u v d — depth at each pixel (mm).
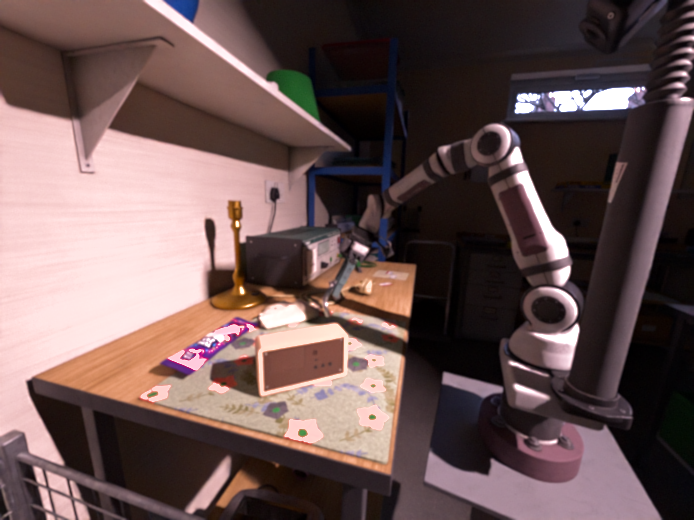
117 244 574
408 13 2018
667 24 301
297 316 655
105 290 559
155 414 383
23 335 446
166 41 416
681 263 1932
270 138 1073
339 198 2060
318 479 951
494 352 2289
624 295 345
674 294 2377
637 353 2344
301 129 921
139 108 594
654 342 2147
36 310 459
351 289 934
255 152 1007
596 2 306
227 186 879
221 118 821
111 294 571
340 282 696
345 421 370
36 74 436
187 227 742
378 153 2977
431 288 3118
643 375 2034
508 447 488
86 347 535
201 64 489
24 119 427
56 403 496
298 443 338
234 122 860
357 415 381
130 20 372
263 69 1012
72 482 531
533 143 2600
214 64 488
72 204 494
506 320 2351
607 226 353
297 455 331
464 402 649
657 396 1228
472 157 515
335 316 703
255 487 918
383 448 331
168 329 616
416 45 2424
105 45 435
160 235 667
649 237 327
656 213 321
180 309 742
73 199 495
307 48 1343
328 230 1191
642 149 317
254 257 926
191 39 412
